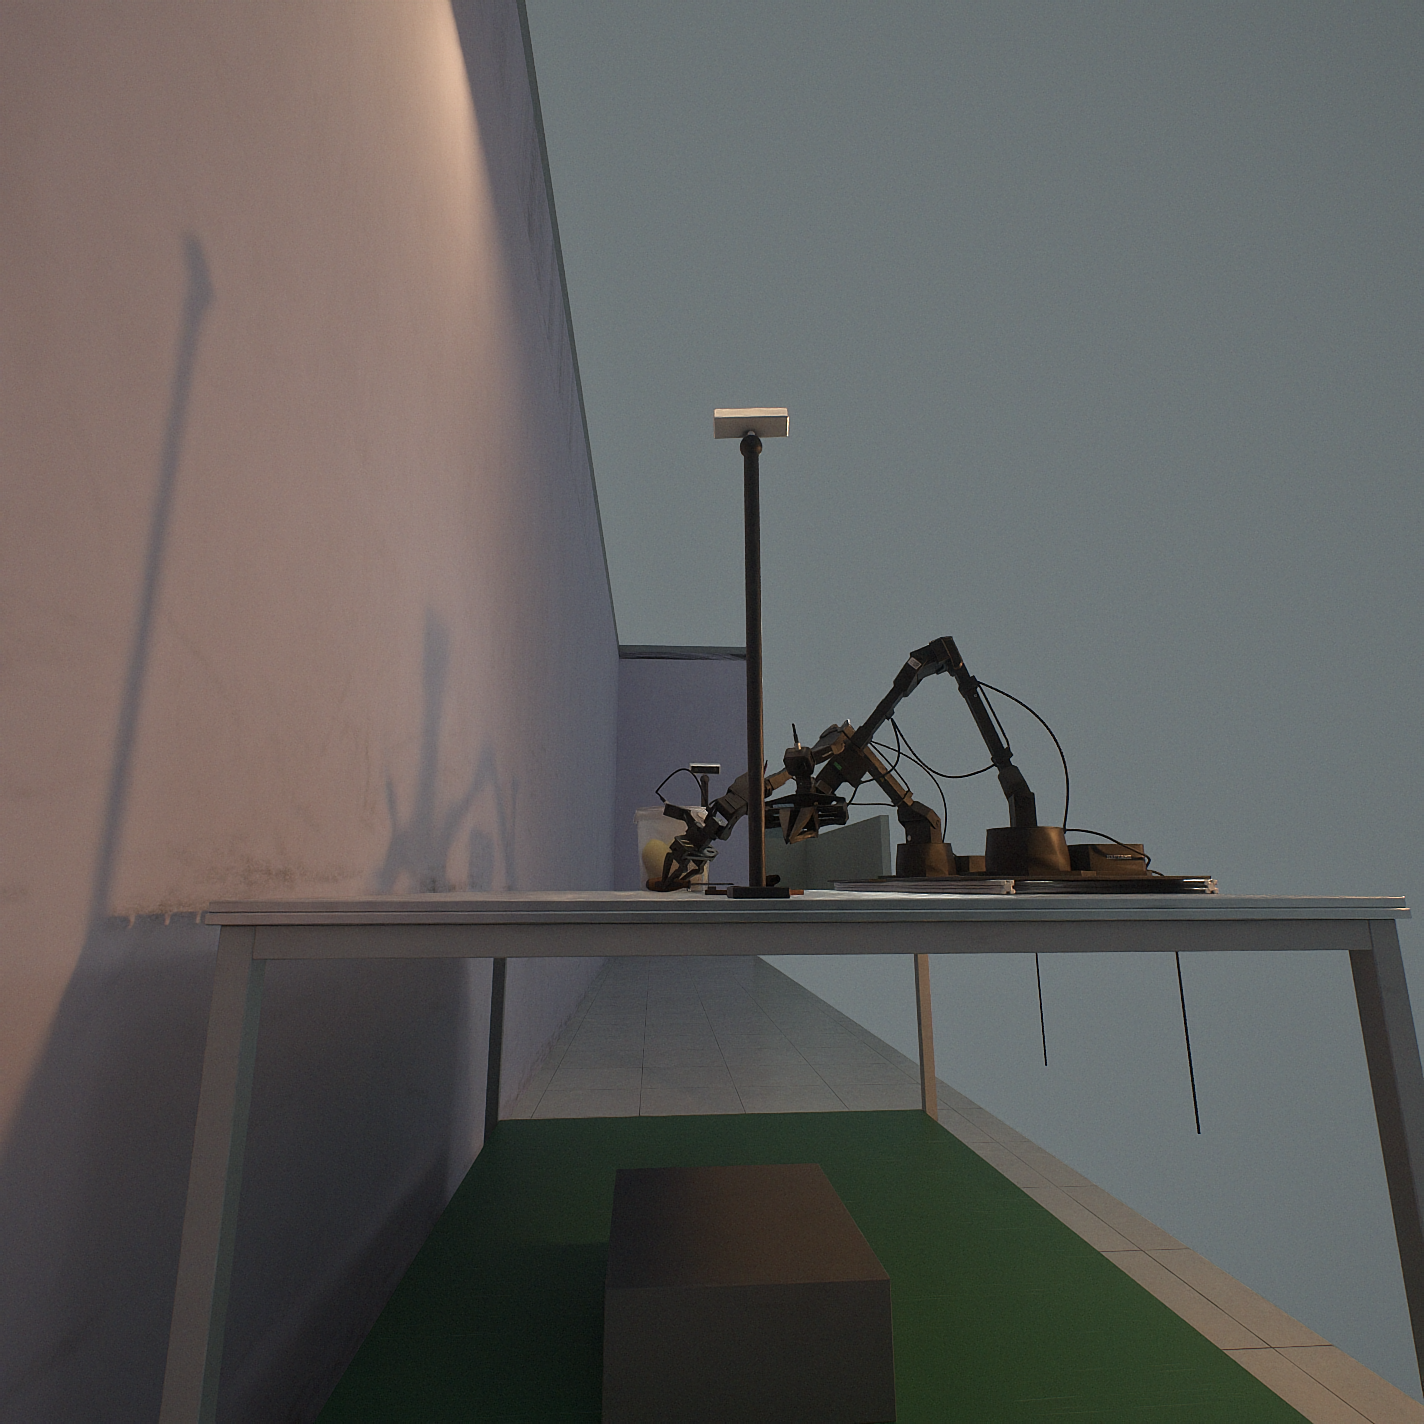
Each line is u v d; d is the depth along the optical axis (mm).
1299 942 843
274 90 1065
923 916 807
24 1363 665
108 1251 766
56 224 685
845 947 804
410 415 1662
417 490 1716
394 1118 1613
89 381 727
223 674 957
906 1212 1503
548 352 3686
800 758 1350
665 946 790
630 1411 896
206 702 922
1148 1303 1174
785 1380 915
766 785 1666
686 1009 5466
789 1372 917
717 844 10383
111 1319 772
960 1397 960
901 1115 2137
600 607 7217
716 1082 3435
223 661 957
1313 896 878
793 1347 923
